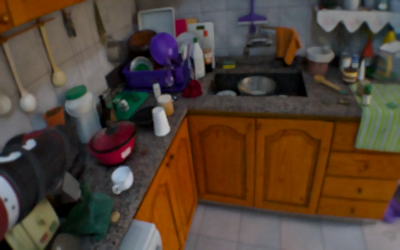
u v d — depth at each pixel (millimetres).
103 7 1502
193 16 1801
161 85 1643
